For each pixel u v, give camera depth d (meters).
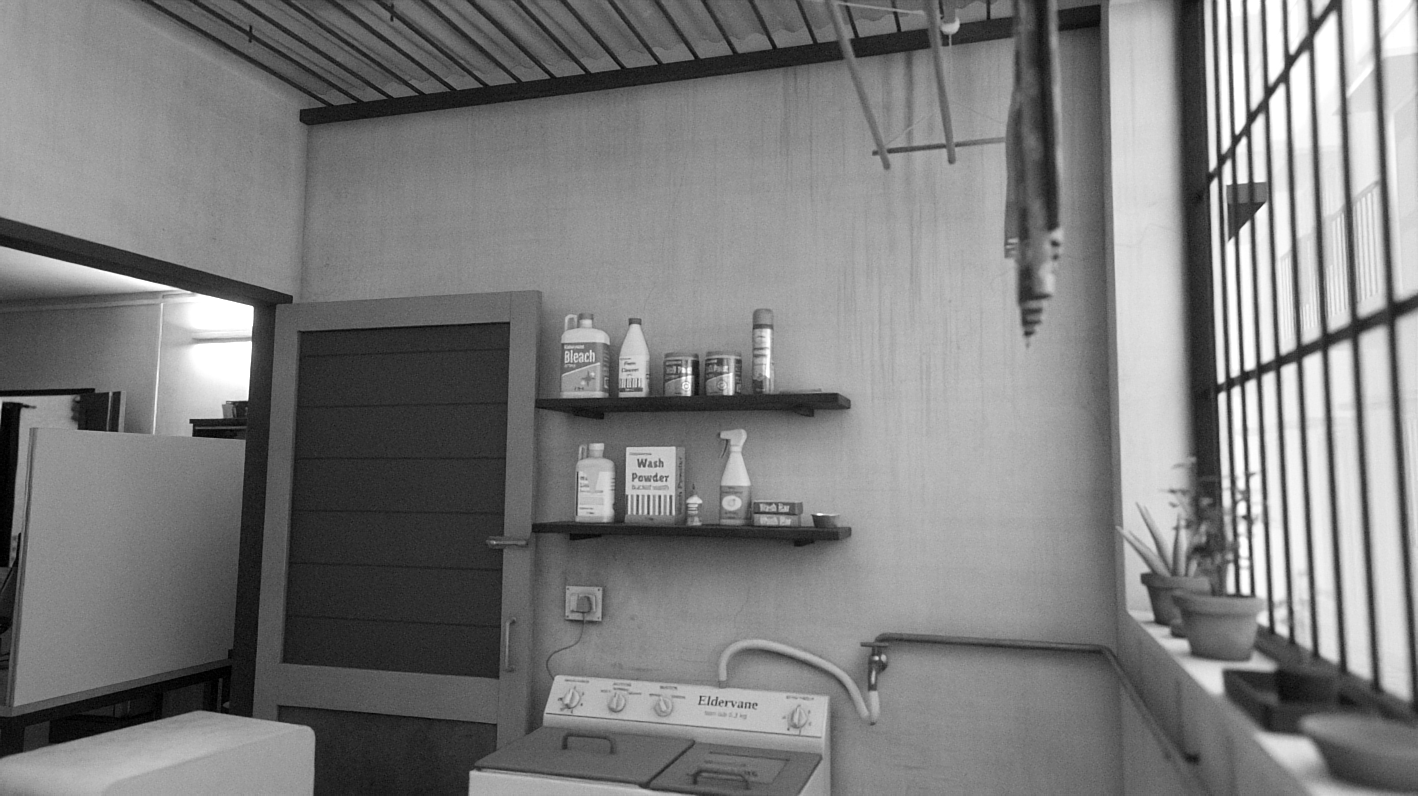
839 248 2.543
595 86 2.774
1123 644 2.141
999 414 2.380
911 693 2.381
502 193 2.870
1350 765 0.858
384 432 2.805
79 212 2.340
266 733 2.208
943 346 2.437
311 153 3.096
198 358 5.925
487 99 2.877
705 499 2.589
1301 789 0.883
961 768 2.330
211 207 2.725
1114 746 2.235
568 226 2.793
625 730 2.463
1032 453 2.349
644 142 2.744
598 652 2.640
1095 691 2.258
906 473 2.435
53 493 2.989
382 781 2.691
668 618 2.588
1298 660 1.371
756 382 2.450
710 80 2.700
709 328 2.632
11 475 9.017
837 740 2.424
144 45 2.529
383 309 2.828
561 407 2.530
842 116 2.575
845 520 2.470
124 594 3.217
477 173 2.902
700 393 2.622
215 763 2.064
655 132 2.737
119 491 3.205
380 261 2.978
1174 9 2.160
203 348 5.920
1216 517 1.469
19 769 1.973
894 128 2.529
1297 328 1.395
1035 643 2.271
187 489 3.465
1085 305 2.344
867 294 2.508
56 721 5.237
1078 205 2.371
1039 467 2.341
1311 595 1.359
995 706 2.320
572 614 2.641
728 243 2.638
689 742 2.372
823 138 2.585
